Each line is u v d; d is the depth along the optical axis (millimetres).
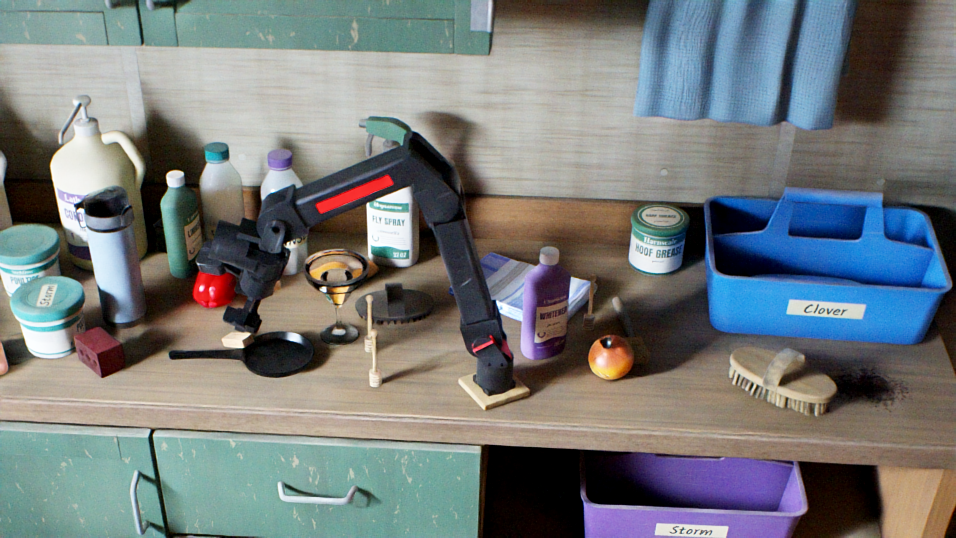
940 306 2605
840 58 2190
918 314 2243
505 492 2593
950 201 2453
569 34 2313
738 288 2254
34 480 2335
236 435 2234
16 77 2465
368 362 2272
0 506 2387
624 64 2340
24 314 2222
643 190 2501
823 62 2196
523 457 2673
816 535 2491
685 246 2548
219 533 2376
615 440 2137
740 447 2122
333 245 2569
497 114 2427
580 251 2543
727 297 2271
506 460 2667
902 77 2305
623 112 2401
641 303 2404
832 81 2217
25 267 2376
